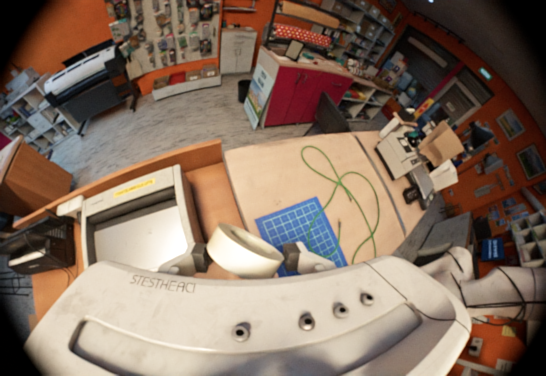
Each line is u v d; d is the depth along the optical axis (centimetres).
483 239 87.2
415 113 63.0
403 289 5.0
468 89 120.6
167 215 33.3
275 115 165.3
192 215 36.4
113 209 26.8
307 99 156.1
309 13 82.0
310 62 119.8
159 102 172.0
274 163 53.1
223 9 124.5
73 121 100.4
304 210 48.3
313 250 43.2
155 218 32.1
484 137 84.9
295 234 44.6
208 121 173.1
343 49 230.7
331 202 52.0
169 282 5.3
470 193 177.9
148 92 173.5
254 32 158.4
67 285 16.4
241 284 6.2
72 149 103.8
